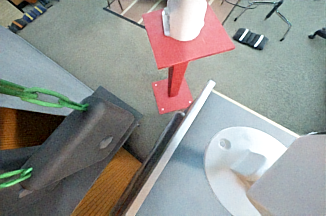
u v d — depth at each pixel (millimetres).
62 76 853
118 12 1699
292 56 1257
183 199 210
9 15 1740
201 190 212
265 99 1134
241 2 1572
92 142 128
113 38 1550
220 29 426
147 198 215
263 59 1273
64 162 104
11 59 432
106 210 407
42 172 95
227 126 243
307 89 1132
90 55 1488
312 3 1468
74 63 1468
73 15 1766
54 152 98
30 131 514
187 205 207
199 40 418
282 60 1251
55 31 1685
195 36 420
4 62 358
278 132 232
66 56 1516
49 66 892
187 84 1251
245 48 1336
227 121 247
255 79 1207
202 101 236
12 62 408
